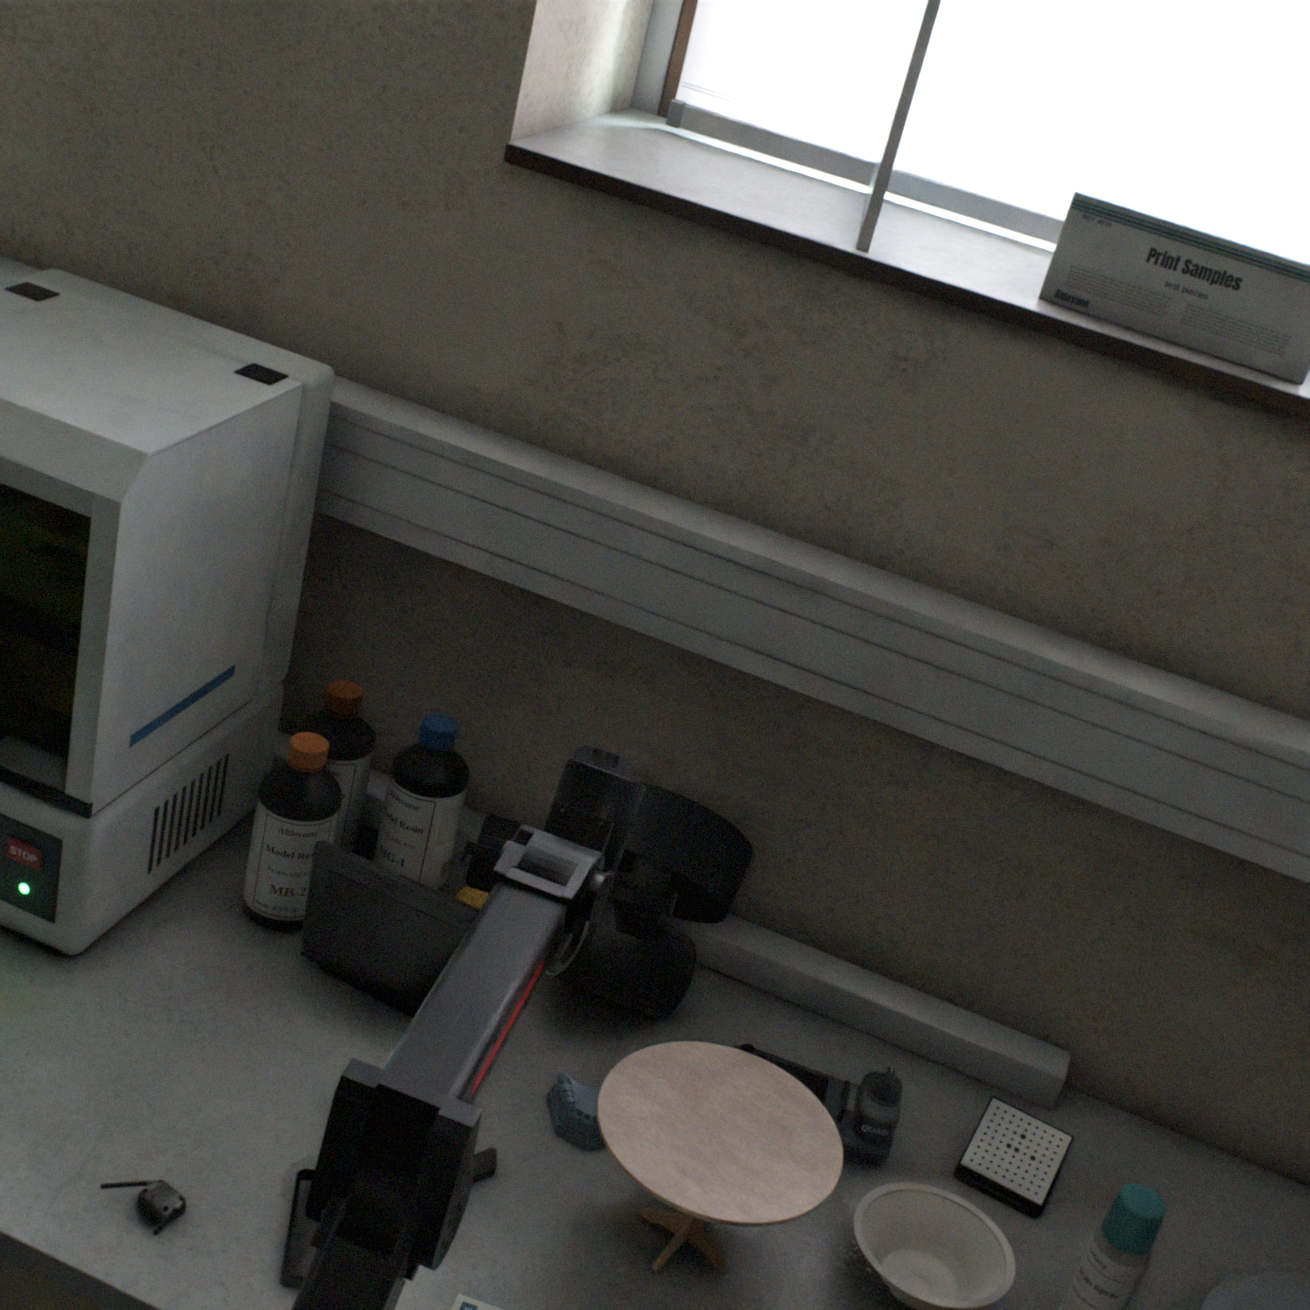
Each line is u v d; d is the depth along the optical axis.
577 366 1.594
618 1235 1.394
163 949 1.567
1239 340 1.418
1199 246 1.405
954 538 1.534
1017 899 1.641
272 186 1.630
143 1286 1.251
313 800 1.567
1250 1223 1.577
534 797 1.780
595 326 1.574
